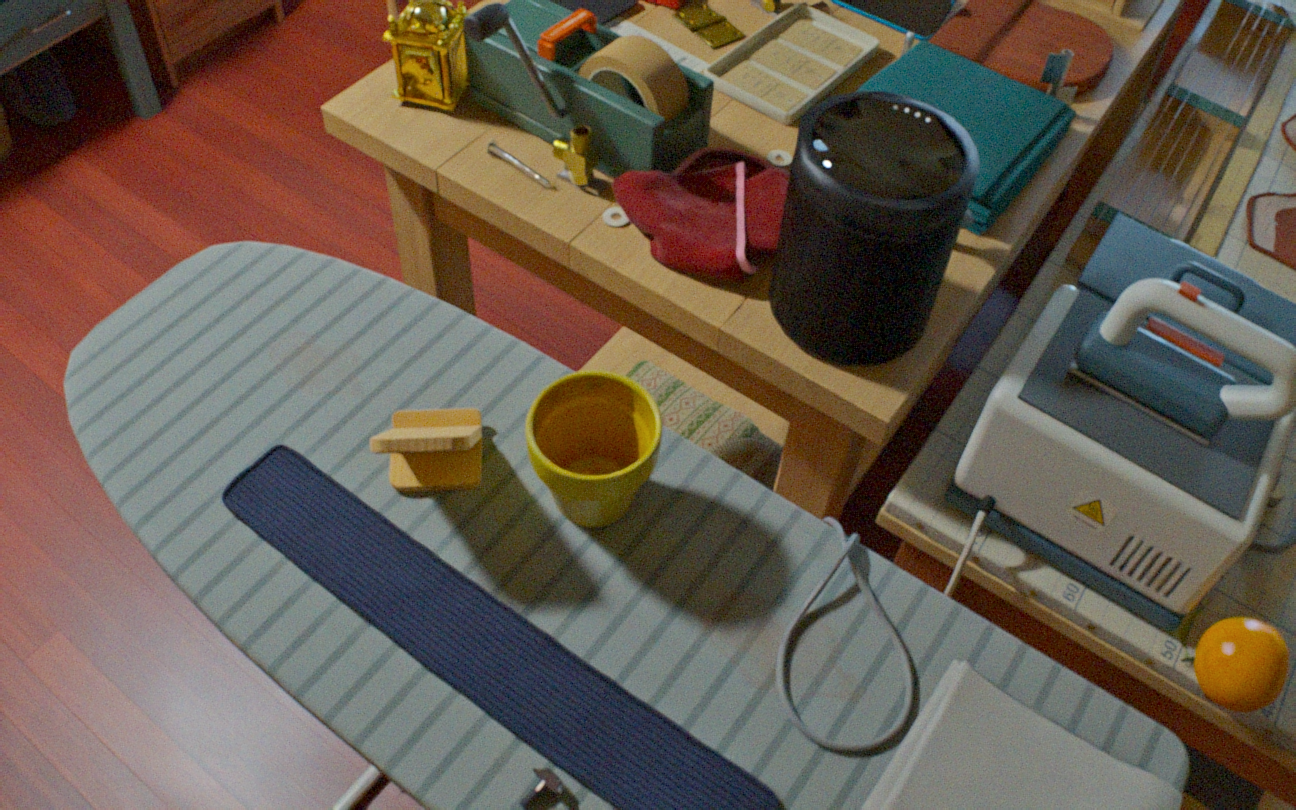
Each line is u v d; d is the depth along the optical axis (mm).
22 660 1672
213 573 831
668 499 898
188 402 932
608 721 772
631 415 866
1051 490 901
